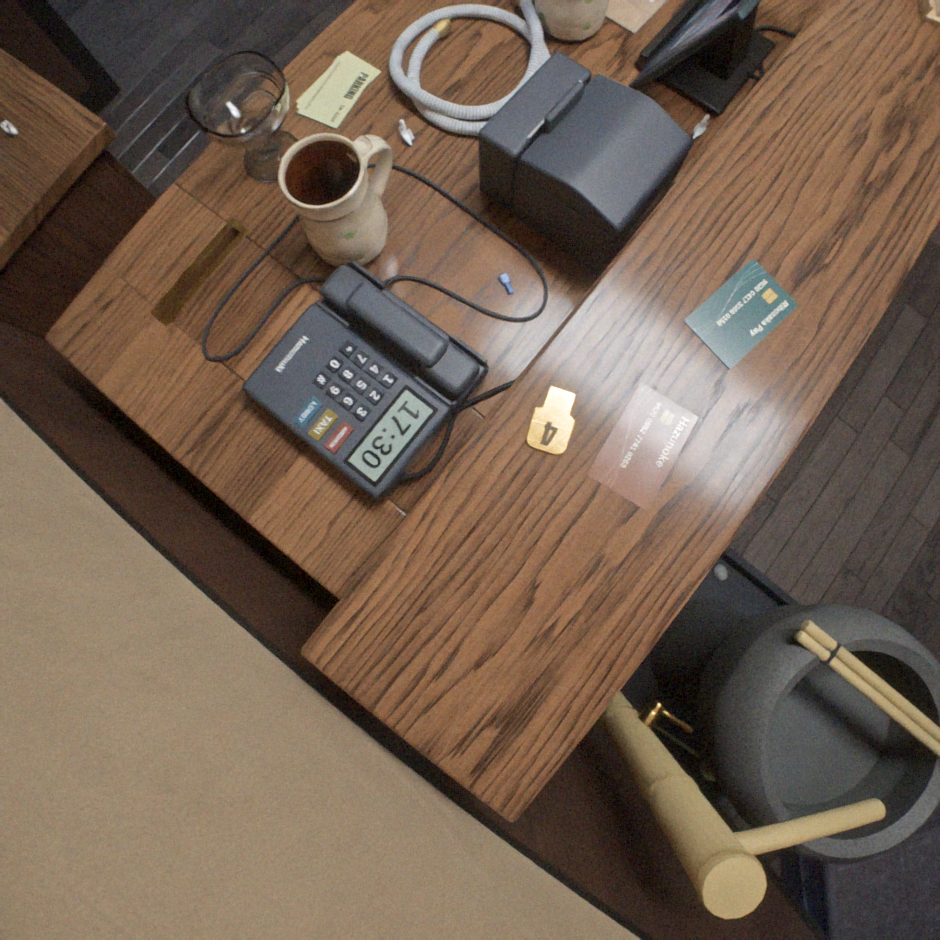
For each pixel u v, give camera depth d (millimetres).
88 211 737
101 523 463
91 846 207
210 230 636
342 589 590
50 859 188
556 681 398
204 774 296
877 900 1126
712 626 1208
